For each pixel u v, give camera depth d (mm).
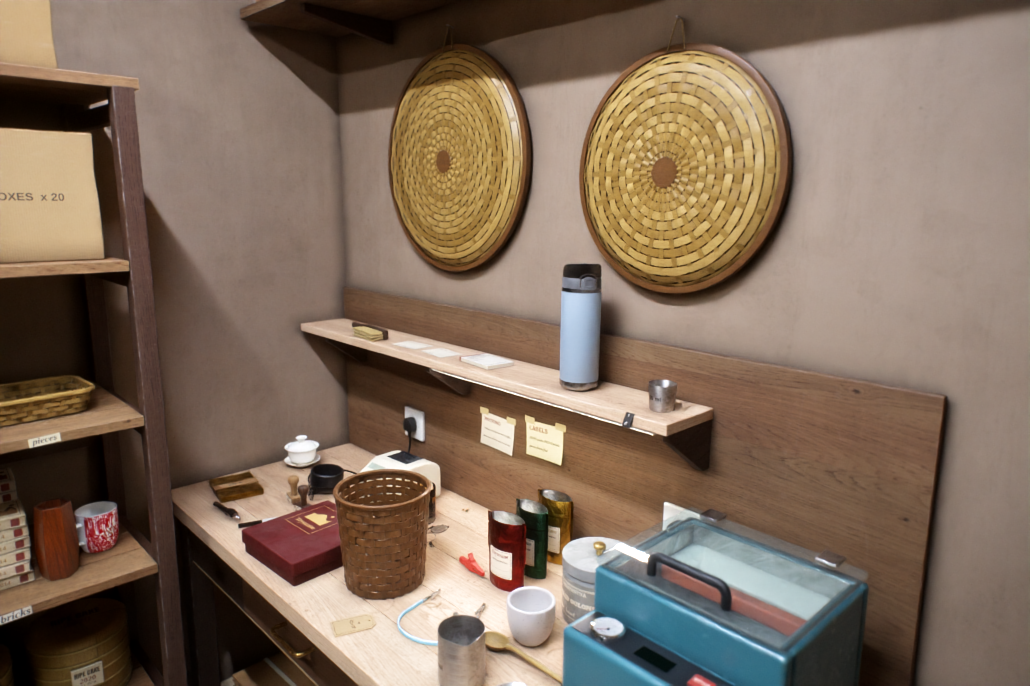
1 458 1693
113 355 1844
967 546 1068
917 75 1037
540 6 1539
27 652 1618
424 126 1813
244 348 2080
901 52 1048
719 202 1240
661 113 1304
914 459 1084
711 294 1325
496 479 1817
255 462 2155
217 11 1898
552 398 1417
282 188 2089
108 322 1825
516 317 1704
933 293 1057
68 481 1815
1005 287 992
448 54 1730
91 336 1761
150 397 1518
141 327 1485
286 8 1796
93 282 1747
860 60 1089
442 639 1163
